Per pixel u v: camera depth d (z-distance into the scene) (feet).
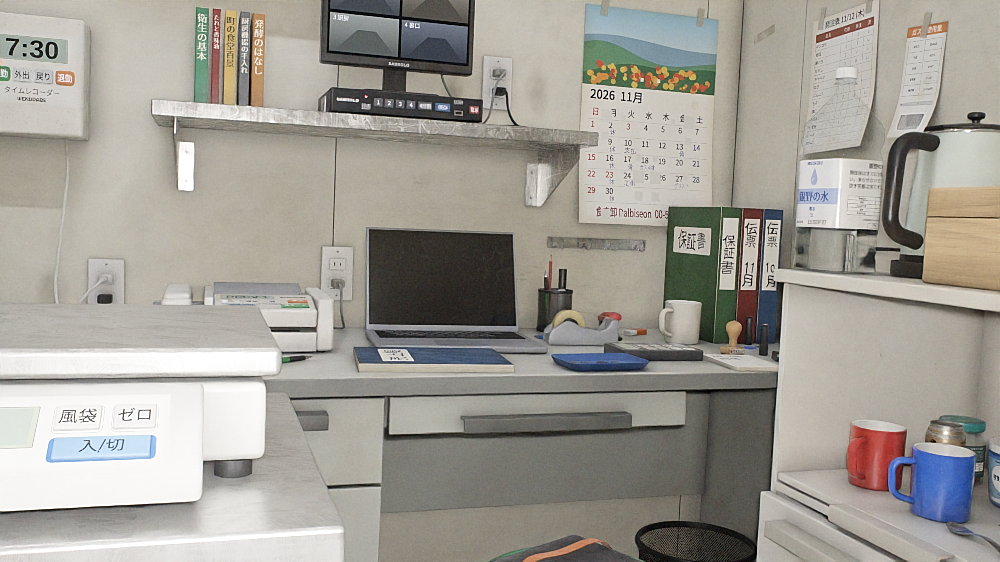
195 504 1.826
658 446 7.449
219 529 1.692
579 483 7.257
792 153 6.879
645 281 7.469
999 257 3.518
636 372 5.248
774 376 5.476
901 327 4.898
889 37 5.922
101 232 6.187
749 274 6.709
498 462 7.032
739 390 7.142
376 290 6.299
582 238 7.255
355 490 4.785
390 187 6.766
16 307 2.554
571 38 7.110
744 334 6.698
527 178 7.068
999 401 4.958
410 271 6.390
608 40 7.199
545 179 6.928
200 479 1.730
